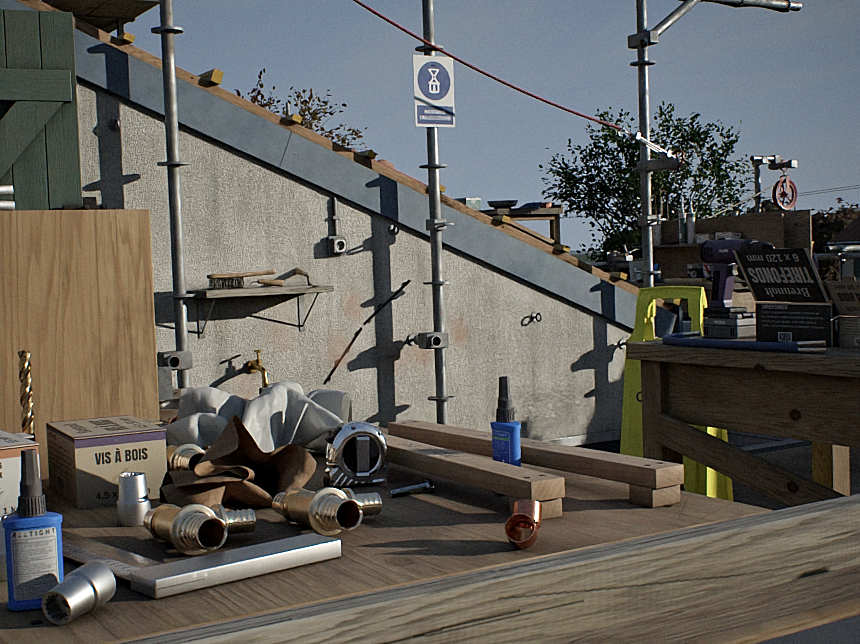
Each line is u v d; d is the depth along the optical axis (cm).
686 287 348.3
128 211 139.0
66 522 111.0
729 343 268.5
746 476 265.7
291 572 90.3
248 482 113.5
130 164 459.8
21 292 133.0
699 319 343.8
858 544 88.4
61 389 135.6
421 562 91.9
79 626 78.6
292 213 495.7
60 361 135.5
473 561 91.6
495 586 71.5
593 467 114.2
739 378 271.9
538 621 73.3
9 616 81.4
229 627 64.0
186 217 472.0
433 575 88.0
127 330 139.4
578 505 110.4
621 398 590.9
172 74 451.5
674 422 284.4
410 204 522.3
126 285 139.1
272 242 491.4
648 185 575.7
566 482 121.6
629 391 351.4
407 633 68.4
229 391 483.6
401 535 101.0
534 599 73.1
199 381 476.9
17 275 132.7
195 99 470.1
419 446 125.1
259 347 489.8
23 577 82.4
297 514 103.6
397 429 142.4
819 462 328.0
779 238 759.3
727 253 299.1
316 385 503.8
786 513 86.3
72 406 136.3
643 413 296.9
